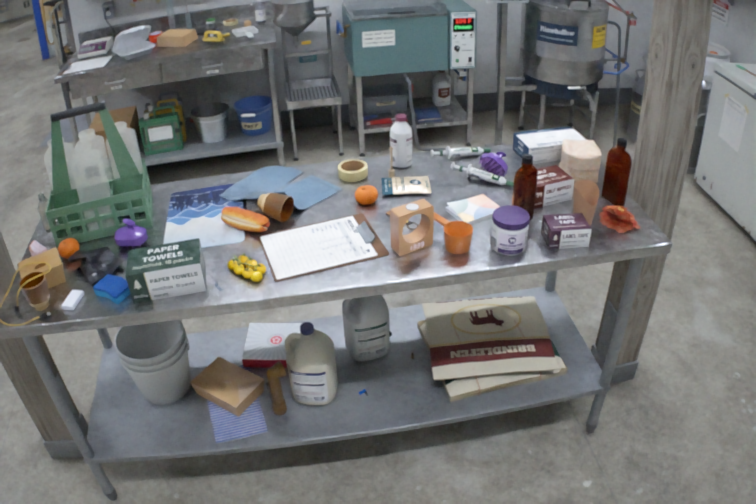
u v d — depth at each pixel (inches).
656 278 86.59
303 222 74.44
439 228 72.34
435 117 163.82
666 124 71.96
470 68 155.51
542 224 70.01
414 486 85.03
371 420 82.29
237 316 115.97
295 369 80.86
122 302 63.55
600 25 144.32
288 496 84.24
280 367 79.47
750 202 125.63
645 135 76.53
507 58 178.71
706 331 106.18
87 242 73.16
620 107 190.60
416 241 68.36
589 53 147.27
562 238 67.49
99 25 153.36
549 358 85.89
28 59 281.90
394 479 86.17
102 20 152.75
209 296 63.95
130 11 153.08
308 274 66.35
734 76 123.06
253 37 142.87
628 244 68.46
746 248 126.50
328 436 80.32
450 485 84.81
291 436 80.45
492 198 77.28
